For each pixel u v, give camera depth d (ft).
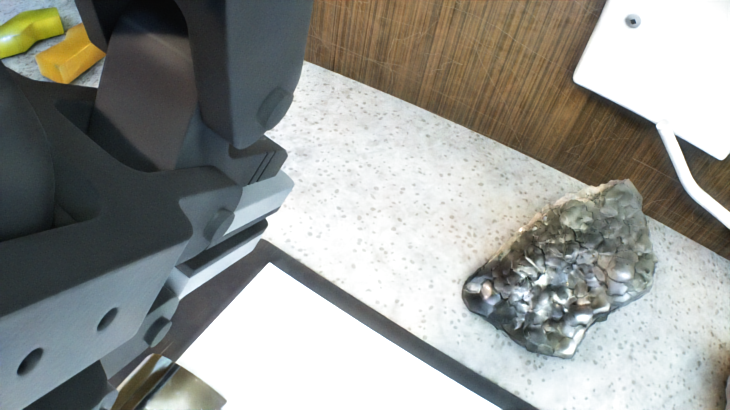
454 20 0.766
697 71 0.579
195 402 0.525
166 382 0.517
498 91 0.818
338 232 0.734
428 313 0.667
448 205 0.787
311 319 0.629
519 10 0.699
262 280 0.656
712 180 0.703
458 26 0.770
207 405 0.532
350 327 0.628
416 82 0.890
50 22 0.932
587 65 0.670
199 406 0.526
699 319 0.695
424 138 0.876
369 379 0.587
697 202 0.705
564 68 0.727
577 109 0.763
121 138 0.188
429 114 0.917
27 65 0.909
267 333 0.611
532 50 0.734
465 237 0.752
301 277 0.670
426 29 0.803
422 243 0.737
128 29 0.166
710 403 0.603
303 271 0.676
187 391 0.523
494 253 0.739
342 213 0.756
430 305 0.675
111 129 0.188
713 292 0.731
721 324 0.692
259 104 0.172
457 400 0.579
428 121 0.905
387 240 0.734
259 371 0.579
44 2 1.069
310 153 0.825
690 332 0.679
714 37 0.534
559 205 0.675
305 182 0.786
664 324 0.685
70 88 0.184
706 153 0.680
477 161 0.855
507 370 0.624
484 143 0.886
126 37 0.167
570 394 0.607
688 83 0.598
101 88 0.181
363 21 0.851
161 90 0.170
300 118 0.874
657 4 0.551
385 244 0.730
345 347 0.610
